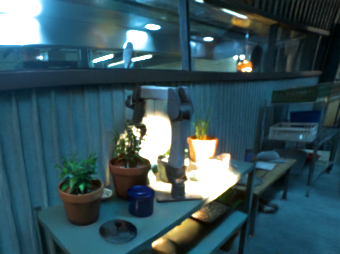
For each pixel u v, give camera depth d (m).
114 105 1.104
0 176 0.856
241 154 2.213
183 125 0.771
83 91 1.005
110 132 1.128
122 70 1.081
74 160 0.811
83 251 0.614
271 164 1.918
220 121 1.814
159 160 0.999
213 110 1.715
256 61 3.325
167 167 0.856
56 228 0.748
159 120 1.330
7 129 0.852
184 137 0.788
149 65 10.796
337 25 3.479
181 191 0.820
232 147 2.015
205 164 1.083
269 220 1.776
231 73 1.771
